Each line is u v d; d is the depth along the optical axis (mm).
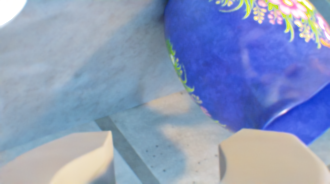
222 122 474
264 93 434
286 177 164
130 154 552
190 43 468
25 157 189
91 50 489
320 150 622
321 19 472
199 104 483
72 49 475
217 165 572
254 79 442
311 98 517
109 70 521
